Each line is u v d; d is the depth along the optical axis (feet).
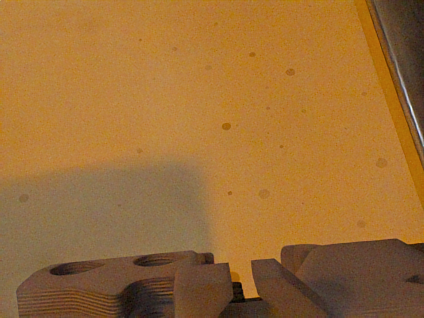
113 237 0.988
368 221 0.976
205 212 1.000
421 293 0.202
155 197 1.019
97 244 0.983
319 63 1.138
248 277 0.941
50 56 1.183
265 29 1.186
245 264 0.952
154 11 1.226
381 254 0.245
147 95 1.124
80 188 1.036
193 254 0.266
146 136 1.080
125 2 1.242
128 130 1.088
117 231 0.992
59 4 1.249
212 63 1.153
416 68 1.066
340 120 1.073
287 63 1.142
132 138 1.079
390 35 1.105
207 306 0.186
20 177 1.053
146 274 0.244
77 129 1.096
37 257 0.979
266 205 1.000
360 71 1.123
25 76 1.162
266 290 0.186
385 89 1.091
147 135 1.081
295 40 1.168
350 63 1.133
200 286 0.185
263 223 0.984
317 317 0.187
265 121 1.081
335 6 1.204
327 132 1.062
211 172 1.036
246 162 1.042
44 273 0.258
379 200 0.993
